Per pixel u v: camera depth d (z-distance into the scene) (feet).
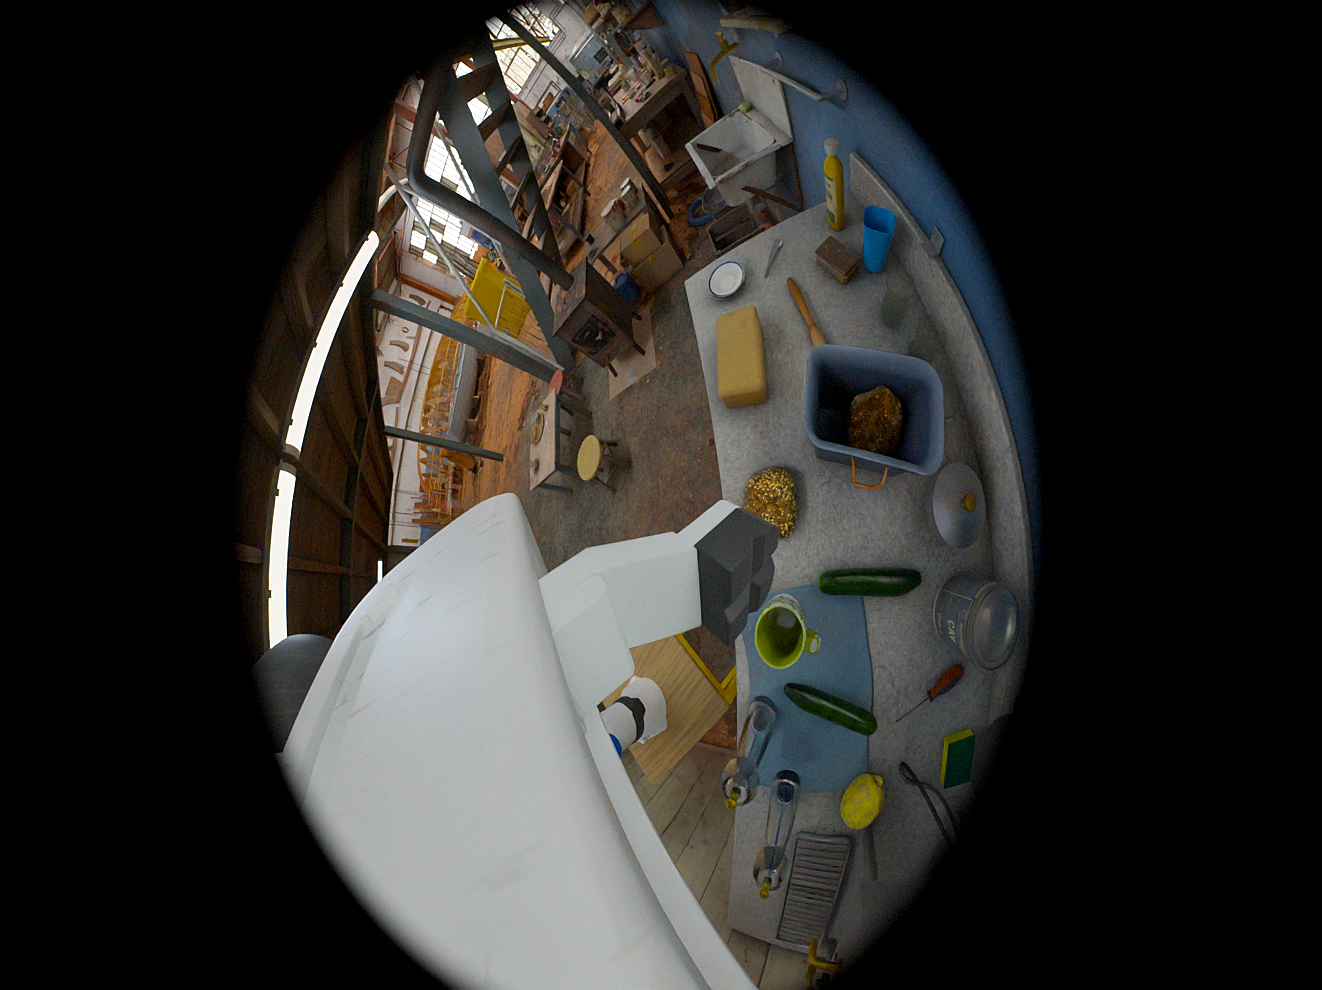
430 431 21.128
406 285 22.676
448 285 27.398
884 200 0.579
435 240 3.041
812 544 1.207
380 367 20.644
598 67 9.078
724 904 1.259
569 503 7.719
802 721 1.106
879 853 0.527
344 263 1.496
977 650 0.326
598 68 9.168
